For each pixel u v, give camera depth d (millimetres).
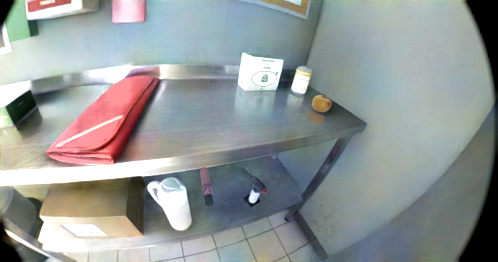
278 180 951
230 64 664
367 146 559
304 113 503
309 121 462
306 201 859
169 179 494
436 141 309
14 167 141
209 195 753
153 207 676
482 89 166
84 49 411
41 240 335
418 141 366
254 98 539
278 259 779
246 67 557
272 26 645
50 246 340
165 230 598
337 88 676
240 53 671
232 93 547
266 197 838
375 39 464
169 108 406
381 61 463
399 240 213
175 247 758
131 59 513
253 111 458
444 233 98
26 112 258
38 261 354
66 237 399
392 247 212
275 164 1066
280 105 524
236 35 618
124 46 476
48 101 335
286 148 383
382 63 461
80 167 202
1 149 149
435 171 307
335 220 706
